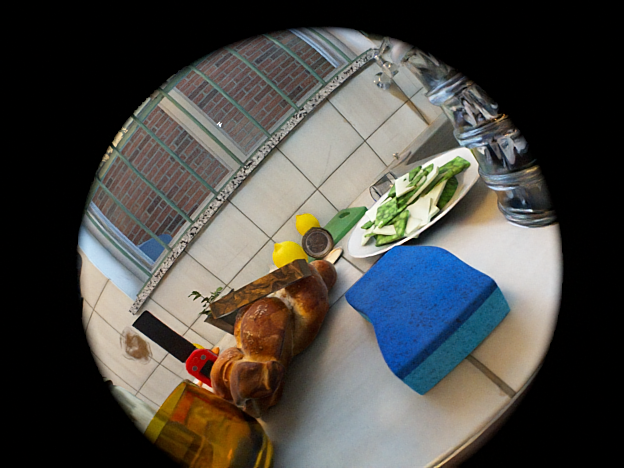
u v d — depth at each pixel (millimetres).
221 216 587
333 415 135
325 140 576
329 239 390
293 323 216
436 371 96
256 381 162
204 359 308
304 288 222
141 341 641
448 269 113
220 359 207
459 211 188
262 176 577
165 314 633
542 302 84
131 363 656
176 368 684
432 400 96
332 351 188
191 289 626
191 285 623
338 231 445
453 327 90
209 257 611
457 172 207
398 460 86
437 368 96
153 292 610
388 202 248
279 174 582
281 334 186
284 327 191
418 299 115
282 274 209
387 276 155
